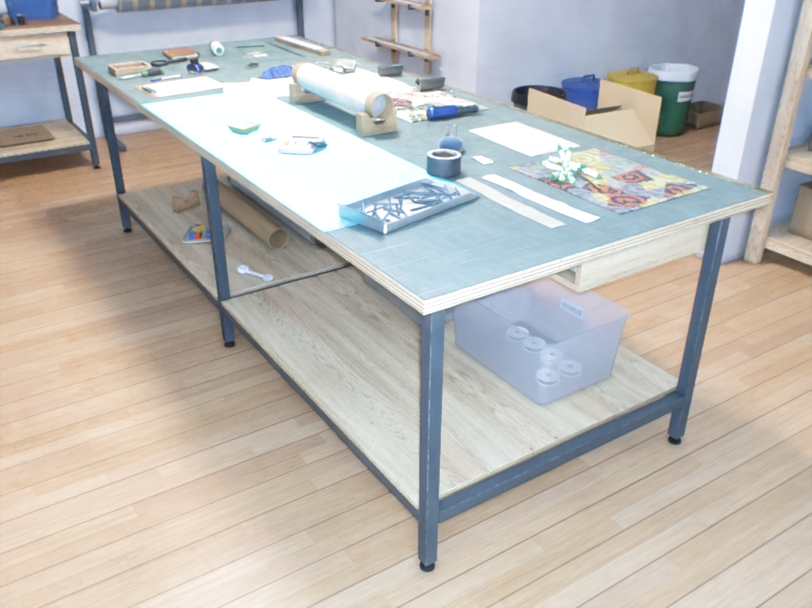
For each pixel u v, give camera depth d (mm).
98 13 5446
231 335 3195
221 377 3023
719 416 2814
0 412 2822
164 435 2708
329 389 2570
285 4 6146
